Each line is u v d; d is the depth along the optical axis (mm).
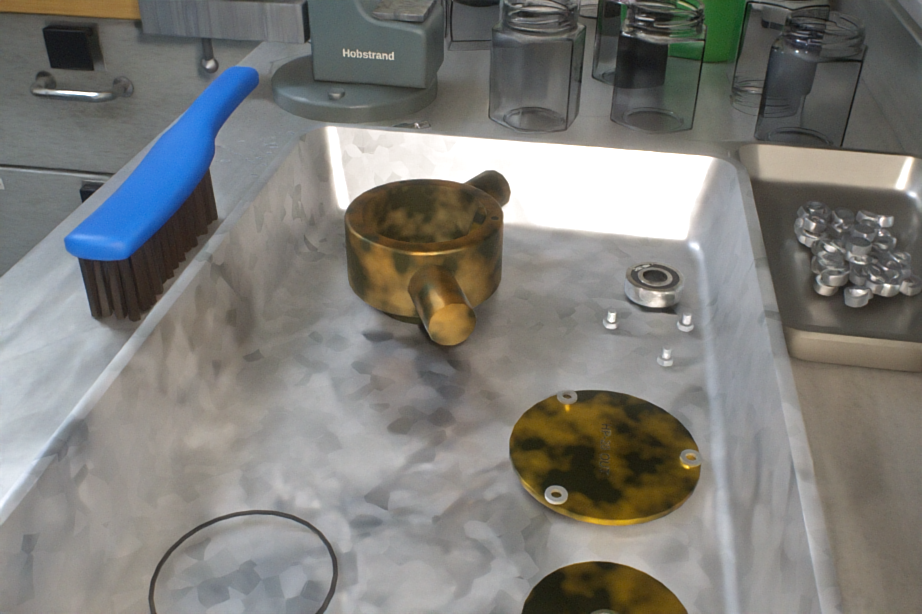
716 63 922
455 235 560
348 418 458
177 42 1149
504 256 593
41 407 463
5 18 1169
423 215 558
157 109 1205
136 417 401
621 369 495
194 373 451
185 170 573
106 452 379
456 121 784
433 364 496
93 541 366
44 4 1123
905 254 571
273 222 550
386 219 549
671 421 450
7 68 1208
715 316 525
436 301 457
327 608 362
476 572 379
